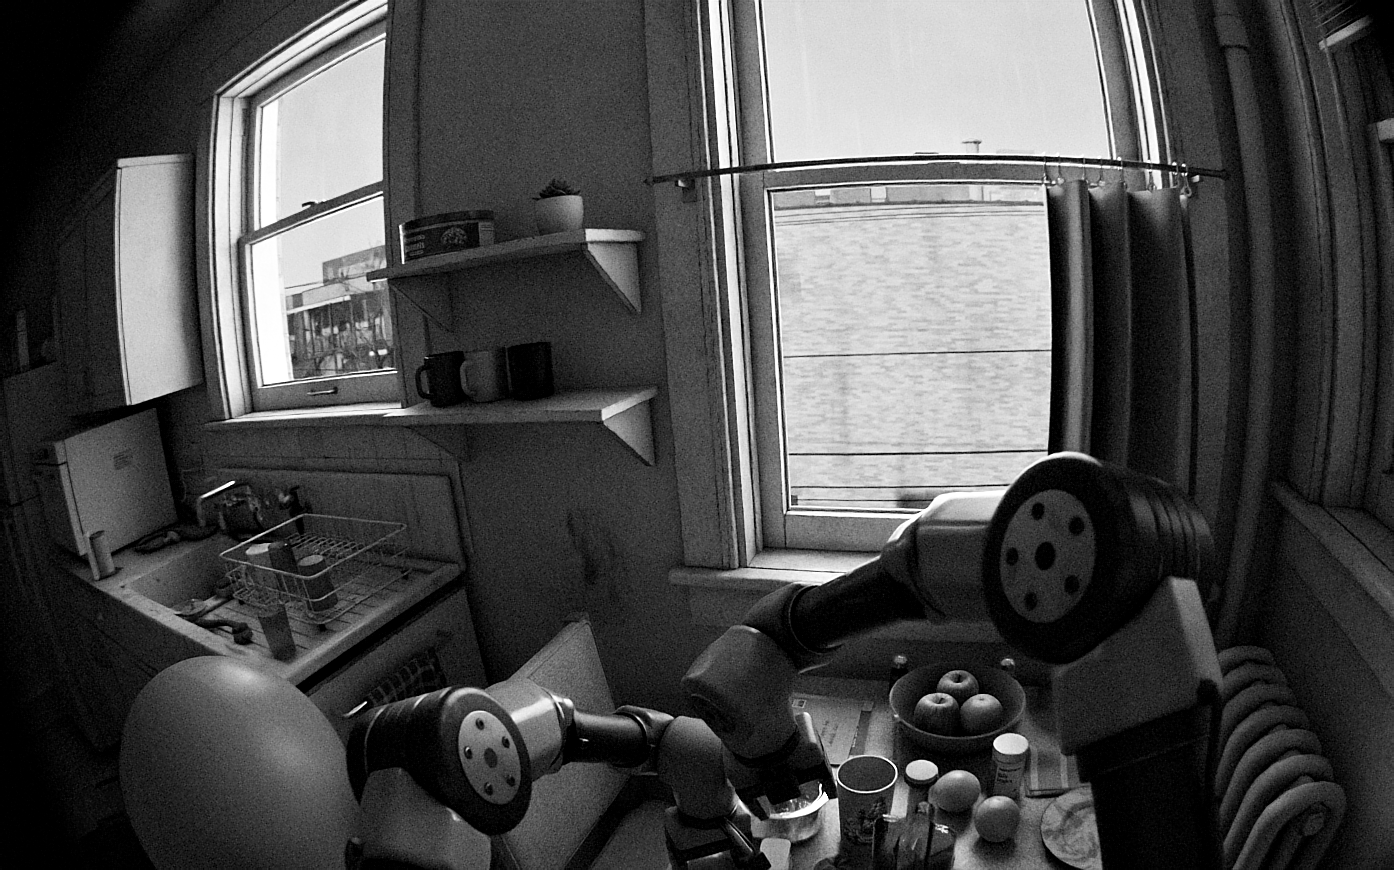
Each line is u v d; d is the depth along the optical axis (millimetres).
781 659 624
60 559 1590
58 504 1488
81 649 1778
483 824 401
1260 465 955
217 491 1568
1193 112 874
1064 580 325
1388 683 547
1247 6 772
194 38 1481
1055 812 864
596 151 1224
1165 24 837
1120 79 1022
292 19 1318
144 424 1779
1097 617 303
